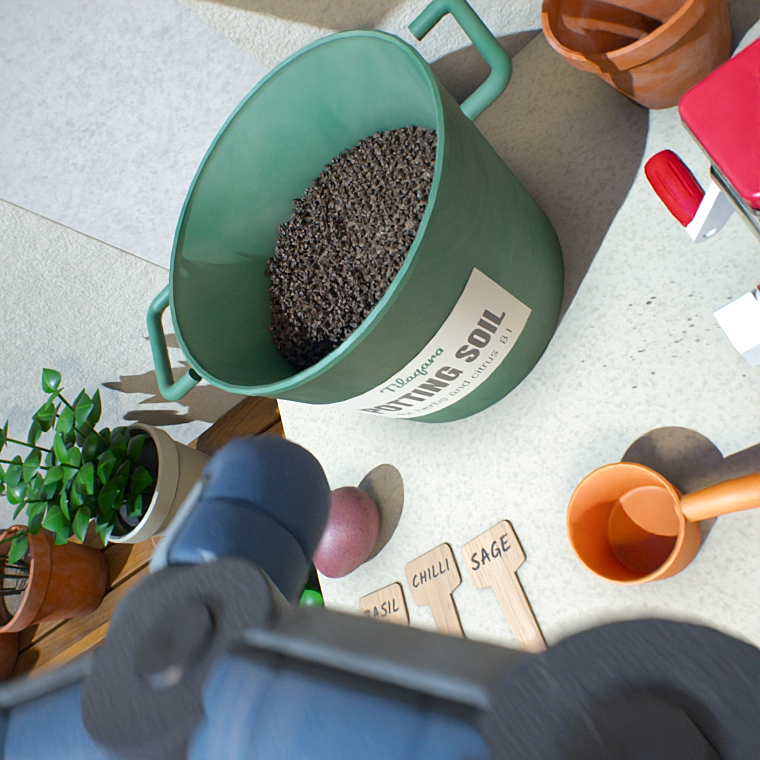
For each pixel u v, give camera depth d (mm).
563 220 592
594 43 558
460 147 437
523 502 548
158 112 636
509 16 654
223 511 85
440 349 476
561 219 593
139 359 909
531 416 563
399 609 590
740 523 451
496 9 645
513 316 513
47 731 53
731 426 469
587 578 502
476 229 451
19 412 930
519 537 543
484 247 461
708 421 479
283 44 617
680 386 496
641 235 544
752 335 397
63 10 545
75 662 59
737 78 256
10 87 582
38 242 716
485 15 647
